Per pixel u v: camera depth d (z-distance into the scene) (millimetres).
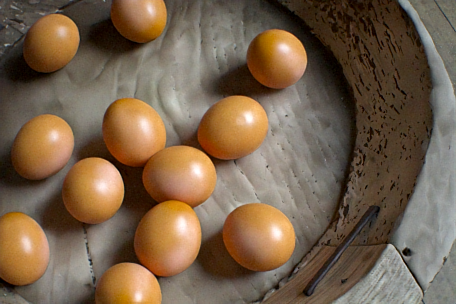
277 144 473
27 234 412
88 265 444
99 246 450
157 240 404
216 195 462
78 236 452
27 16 506
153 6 472
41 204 461
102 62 502
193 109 486
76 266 444
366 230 409
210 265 443
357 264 385
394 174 414
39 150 433
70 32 467
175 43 506
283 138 475
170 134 479
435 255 368
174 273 419
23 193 464
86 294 437
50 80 497
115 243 450
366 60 472
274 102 486
